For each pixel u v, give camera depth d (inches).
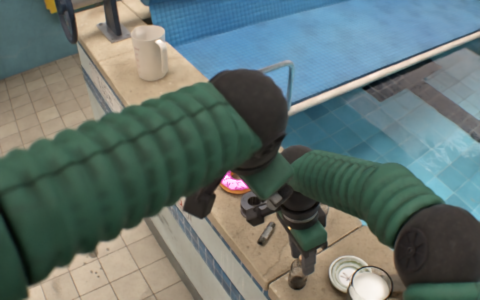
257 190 17.51
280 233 38.19
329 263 35.58
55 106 109.66
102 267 72.71
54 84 117.94
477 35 80.07
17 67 122.17
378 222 15.87
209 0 72.58
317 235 27.05
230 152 11.17
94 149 8.38
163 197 9.52
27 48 120.65
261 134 12.31
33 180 7.41
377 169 17.19
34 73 123.08
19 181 7.19
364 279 28.57
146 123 9.66
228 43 73.09
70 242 7.69
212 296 57.22
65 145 8.41
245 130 11.51
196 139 10.09
